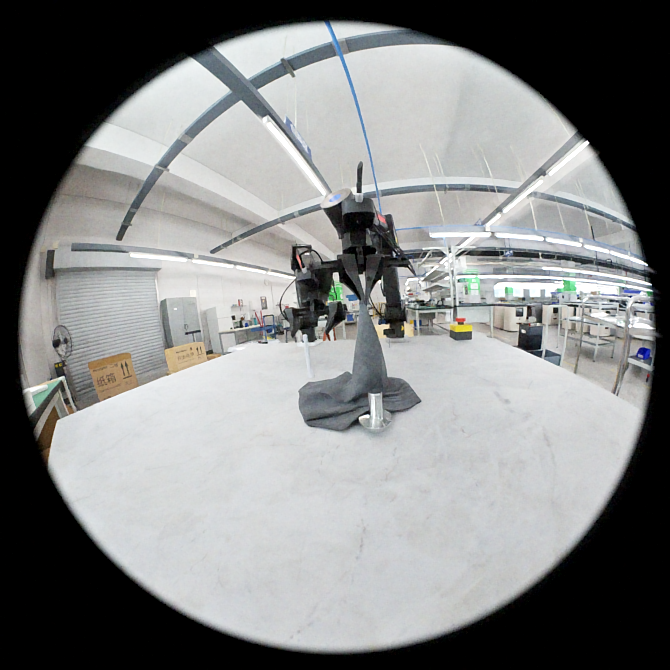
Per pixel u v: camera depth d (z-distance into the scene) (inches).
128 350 98.38
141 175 49.52
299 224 239.61
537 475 2.82
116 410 8.42
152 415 8.82
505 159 76.37
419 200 182.93
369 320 9.68
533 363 10.43
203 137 58.67
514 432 5.10
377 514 3.71
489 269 434.04
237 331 136.51
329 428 8.15
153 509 2.71
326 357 21.78
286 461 6.23
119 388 60.71
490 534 2.01
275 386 14.23
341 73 34.44
